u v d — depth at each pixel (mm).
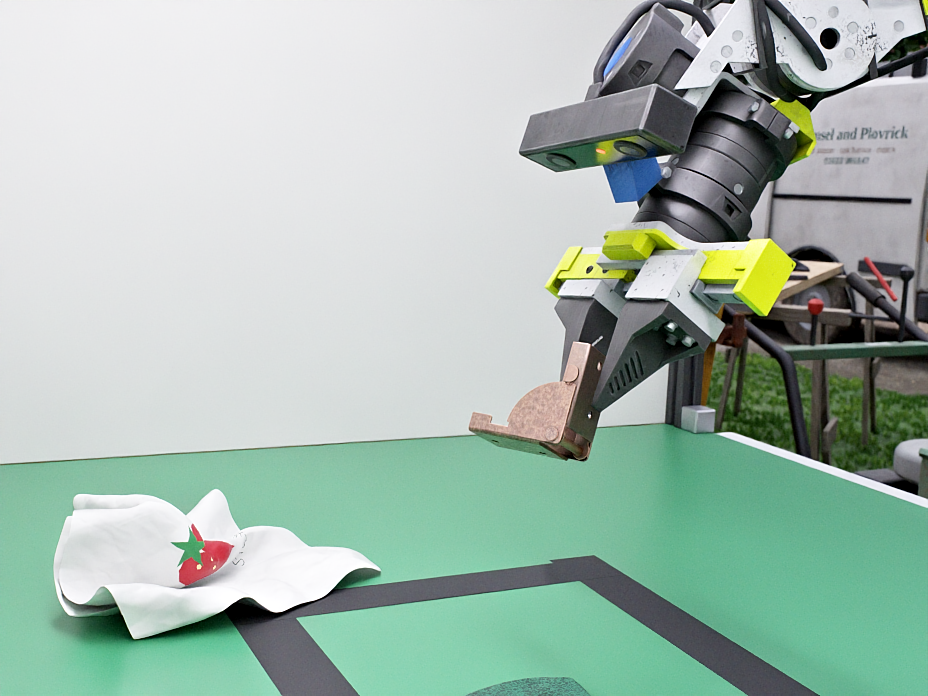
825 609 753
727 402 5898
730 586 790
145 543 700
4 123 992
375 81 1127
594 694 612
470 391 1223
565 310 660
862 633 714
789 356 2329
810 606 757
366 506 948
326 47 1101
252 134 1084
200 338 1092
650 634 699
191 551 720
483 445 1186
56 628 671
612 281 653
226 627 683
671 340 600
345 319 1151
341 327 1150
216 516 810
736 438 1284
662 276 594
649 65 618
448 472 1070
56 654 635
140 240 1055
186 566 719
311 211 1119
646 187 619
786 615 739
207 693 595
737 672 648
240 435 1123
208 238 1081
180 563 717
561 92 1215
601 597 758
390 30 1125
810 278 4483
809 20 618
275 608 706
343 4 1101
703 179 619
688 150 637
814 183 8198
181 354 1087
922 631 721
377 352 1171
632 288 610
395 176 1150
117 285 1052
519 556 836
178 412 1094
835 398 6334
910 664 669
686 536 901
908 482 2276
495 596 752
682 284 582
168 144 1052
